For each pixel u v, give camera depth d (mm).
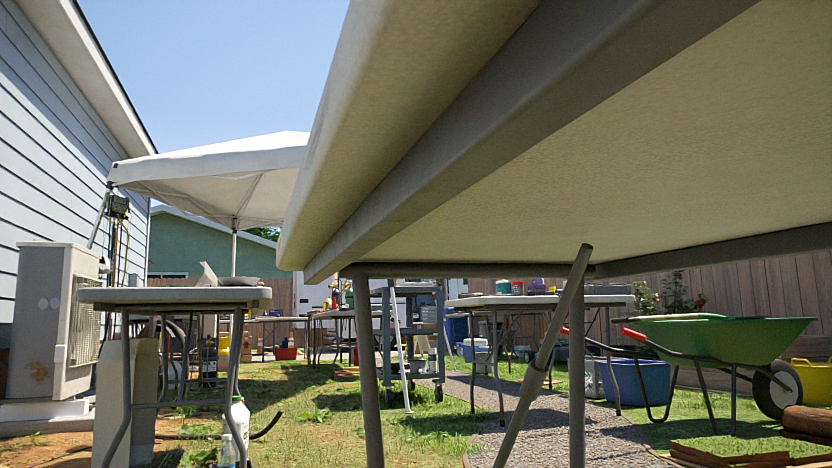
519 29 167
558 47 145
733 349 2726
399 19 165
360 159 304
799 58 196
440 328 4057
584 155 307
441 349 4032
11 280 3863
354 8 206
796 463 2080
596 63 137
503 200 417
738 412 3310
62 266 3340
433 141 246
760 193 416
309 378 5972
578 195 407
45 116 4405
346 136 266
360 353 765
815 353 3882
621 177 358
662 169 341
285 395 4485
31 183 4148
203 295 1804
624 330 2495
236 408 2378
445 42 179
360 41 192
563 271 878
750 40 183
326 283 11733
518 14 163
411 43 179
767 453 2055
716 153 310
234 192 6411
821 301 4257
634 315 6337
